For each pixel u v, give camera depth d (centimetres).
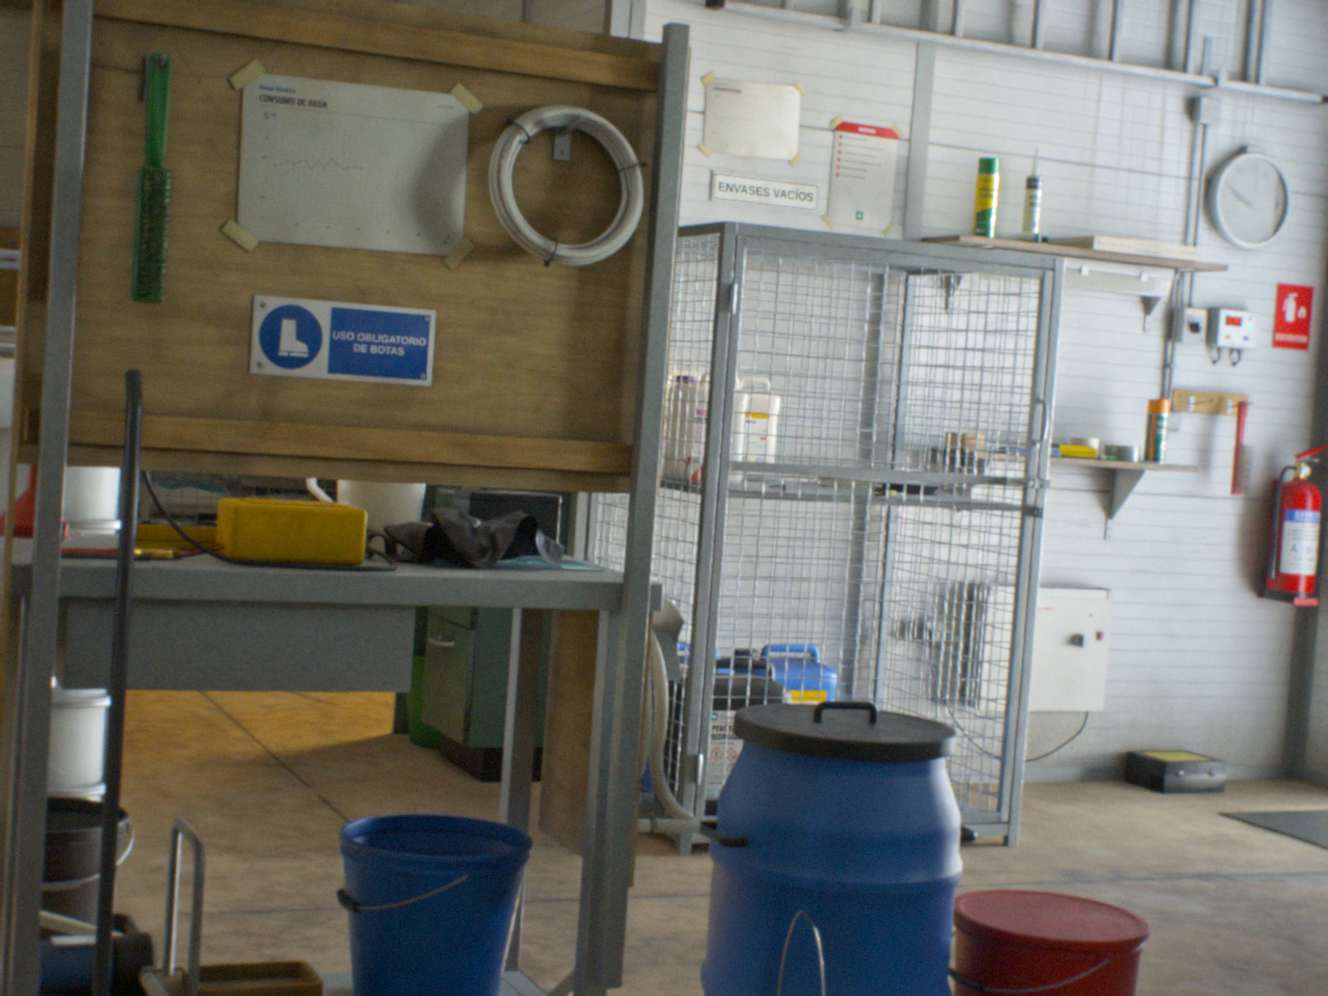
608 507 564.4
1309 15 647.7
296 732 622.1
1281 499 644.6
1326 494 660.2
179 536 274.7
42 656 243.9
